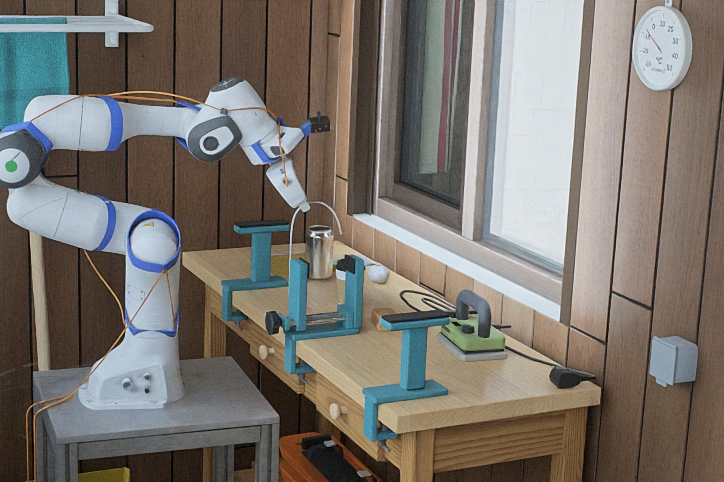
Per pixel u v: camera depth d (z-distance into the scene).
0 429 3.440
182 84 3.439
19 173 2.605
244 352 3.690
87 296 3.459
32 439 3.488
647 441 2.433
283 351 2.891
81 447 2.639
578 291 2.600
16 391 3.436
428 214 3.316
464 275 3.002
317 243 3.138
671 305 2.345
